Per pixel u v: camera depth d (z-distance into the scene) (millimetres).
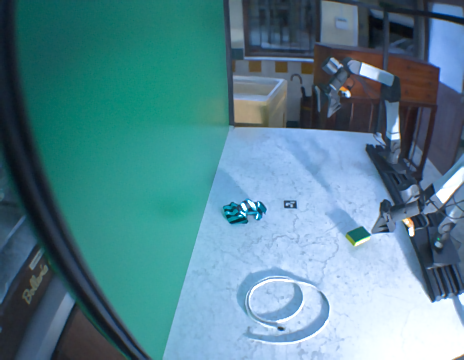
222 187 1264
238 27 2859
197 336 677
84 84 325
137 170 520
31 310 489
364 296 737
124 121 455
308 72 3048
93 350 623
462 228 1804
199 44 923
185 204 859
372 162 1395
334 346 613
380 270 811
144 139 545
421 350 518
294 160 1436
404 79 1801
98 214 384
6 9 129
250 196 1200
